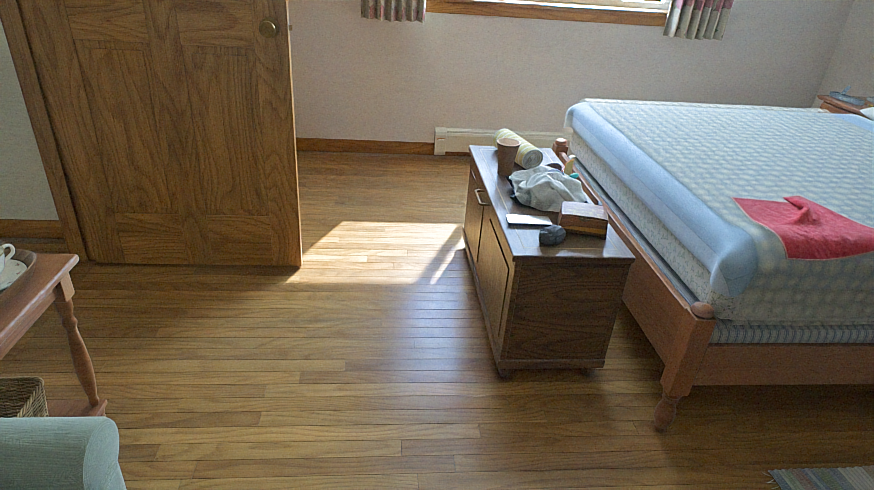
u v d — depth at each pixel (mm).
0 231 2373
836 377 1592
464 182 3267
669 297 1611
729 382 1566
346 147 3560
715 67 3515
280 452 1512
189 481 1416
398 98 3447
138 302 2053
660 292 1663
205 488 1402
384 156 3558
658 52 3440
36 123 1996
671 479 1520
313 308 2092
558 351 1776
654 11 3285
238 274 2260
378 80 3384
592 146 2294
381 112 3481
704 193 1644
